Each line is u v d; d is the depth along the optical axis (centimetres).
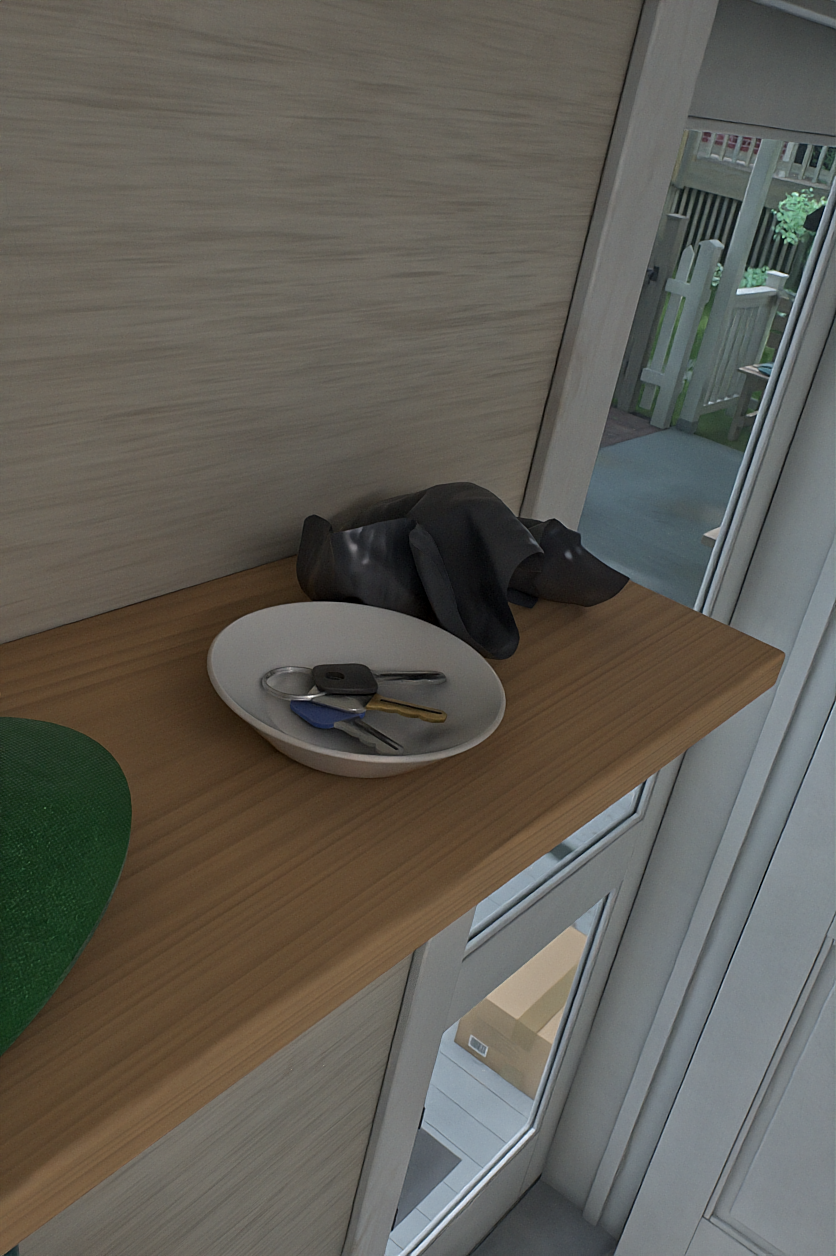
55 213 39.1
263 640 44.9
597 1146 219.9
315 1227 96.7
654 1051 204.5
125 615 48.3
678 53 62.3
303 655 45.7
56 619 46.7
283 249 47.9
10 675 42.9
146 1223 73.7
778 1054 185.1
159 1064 28.9
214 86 41.9
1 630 44.8
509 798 41.6
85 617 47.9
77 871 31.8
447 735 42.2
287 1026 31.9
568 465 72.3
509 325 63.1
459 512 50.3
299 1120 85.3
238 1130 78.3
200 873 35.3
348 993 34.1
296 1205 91.6
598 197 64.1
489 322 61.5
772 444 158.7
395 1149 100.0
